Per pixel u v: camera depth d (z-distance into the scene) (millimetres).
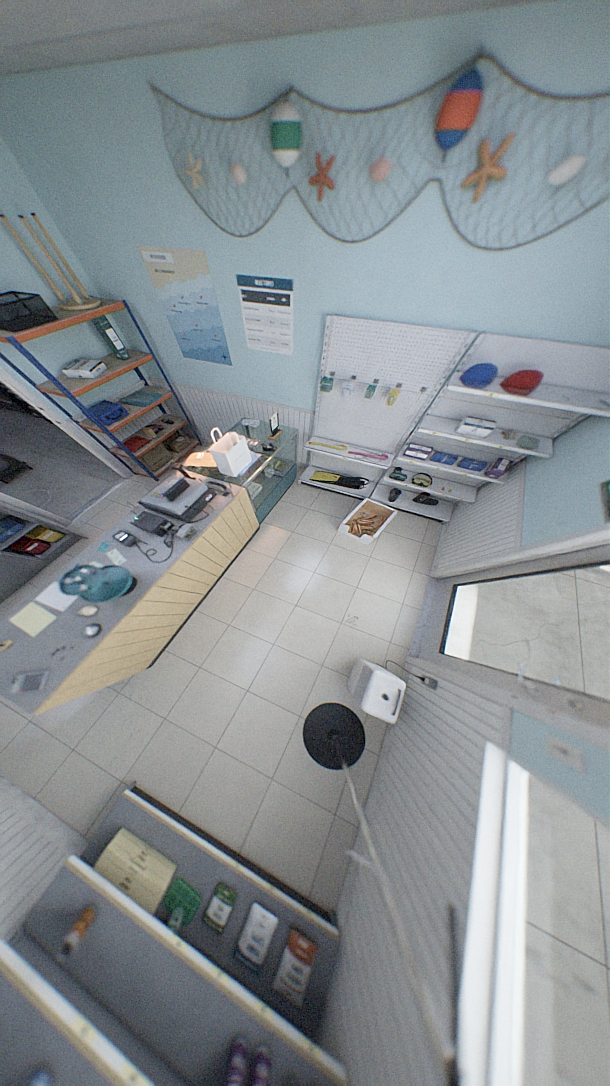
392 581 2247
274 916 1151
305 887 1290
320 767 1549
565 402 1264
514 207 934
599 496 1114
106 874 1168
